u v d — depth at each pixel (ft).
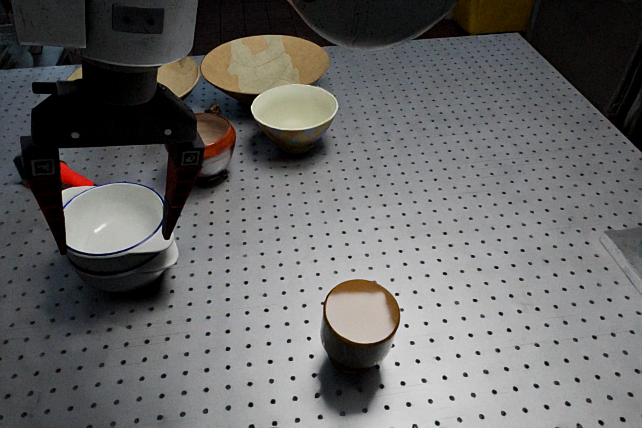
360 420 1.784
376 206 2.615
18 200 2.683
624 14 5.284
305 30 10.361
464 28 9.632
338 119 3.233
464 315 2.108
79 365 1.957
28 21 0.914
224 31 10.370
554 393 1.850
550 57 6.684
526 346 1.996
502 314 2.121
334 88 3.528
